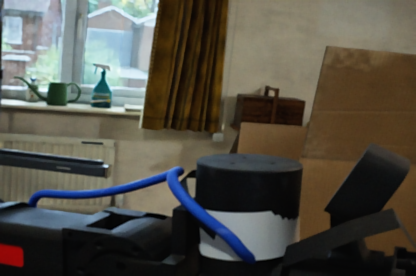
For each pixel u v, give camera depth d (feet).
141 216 1.268
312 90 10.281
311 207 3.236
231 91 10.035
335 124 3.102
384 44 10.309
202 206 1.061
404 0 10.180
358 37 10.196
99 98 9.653
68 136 9.739
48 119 9.617
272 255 1.036
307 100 10.309
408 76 3.054
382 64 3.004
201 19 9.028
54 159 7.925
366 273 1.008
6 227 1.225
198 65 9.476
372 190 0.956
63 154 9.610
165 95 9.246
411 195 3.332
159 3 9.004
